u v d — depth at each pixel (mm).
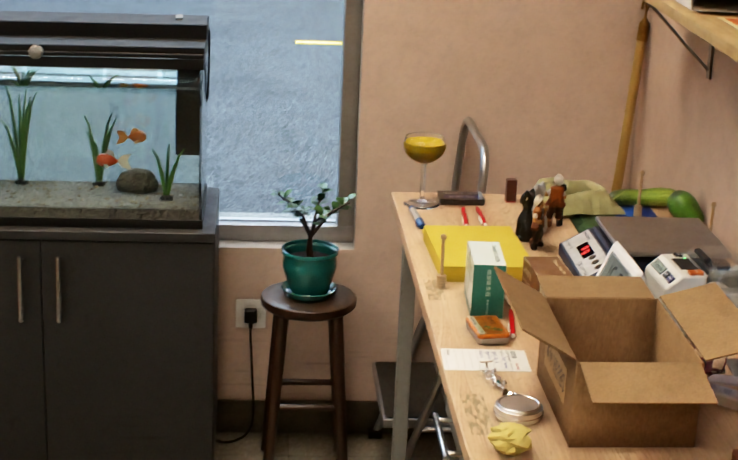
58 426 3728
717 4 2812
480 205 3455
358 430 4213
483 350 2611
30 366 3673
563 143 4000
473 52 3907
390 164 3986
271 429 3846
